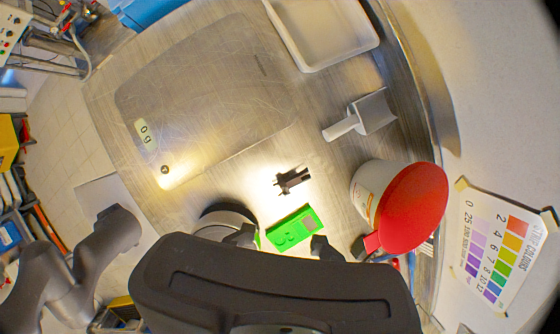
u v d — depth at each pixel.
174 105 0.268
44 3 0.423
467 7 0.096
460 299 0.264
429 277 0.378
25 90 0.871
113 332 0.953
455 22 0.122
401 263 0.410
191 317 0.063
